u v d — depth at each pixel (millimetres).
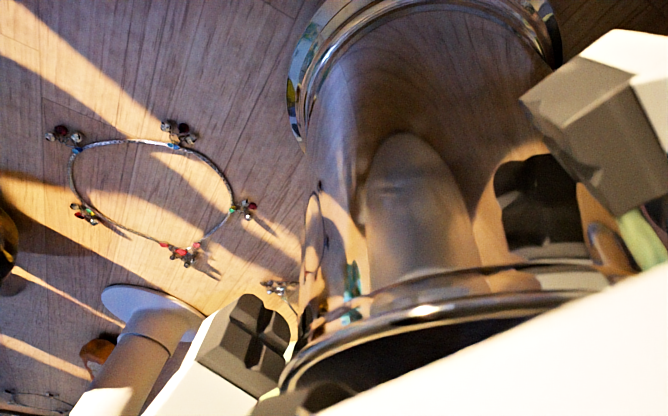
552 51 126
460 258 52
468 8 104
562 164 60
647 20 127
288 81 143
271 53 141
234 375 79
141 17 134
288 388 68
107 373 250
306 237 85
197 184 195
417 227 58
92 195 205
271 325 88
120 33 138
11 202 213
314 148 102
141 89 155
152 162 185
